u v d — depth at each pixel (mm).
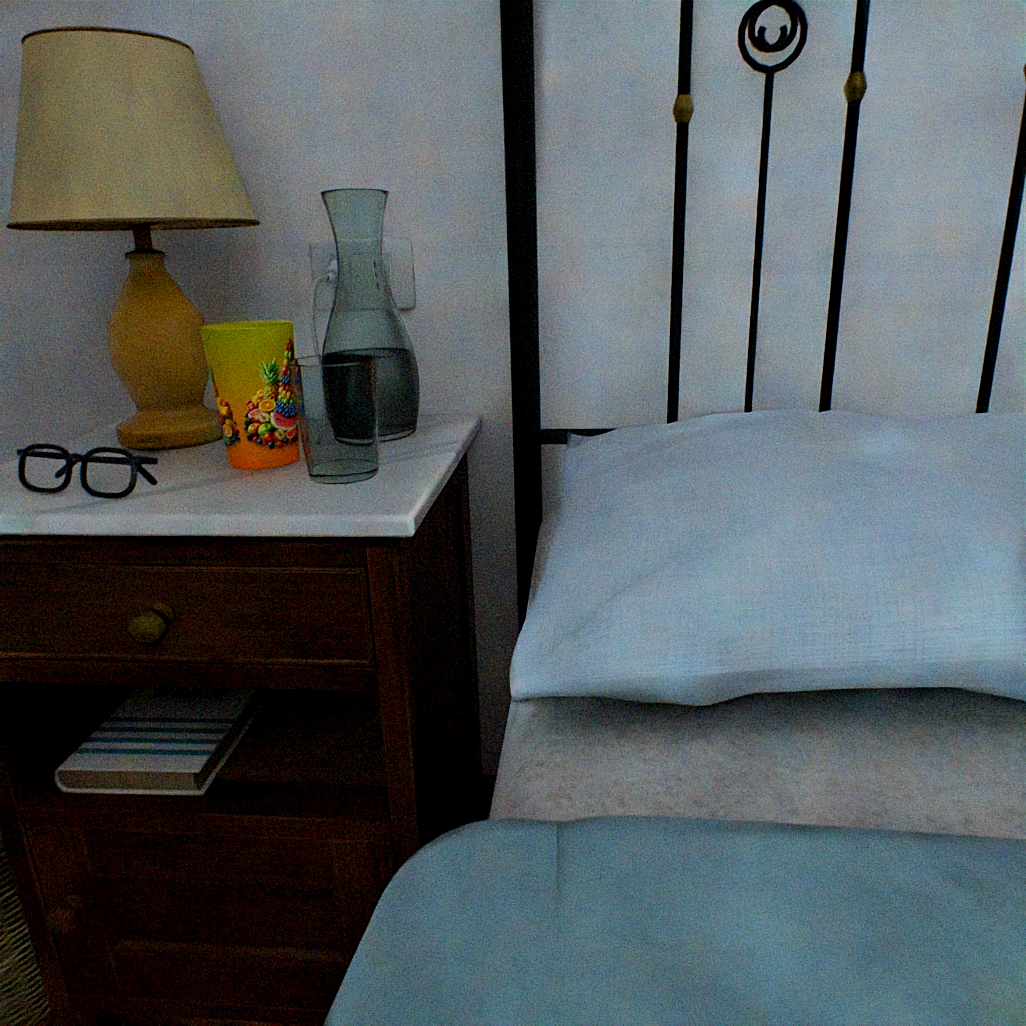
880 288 854
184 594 642
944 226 829
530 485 903
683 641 409
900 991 252
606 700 483
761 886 296
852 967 261
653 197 847
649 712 469
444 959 280
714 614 411
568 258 875
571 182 850
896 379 882
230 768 772
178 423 804
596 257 872
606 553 495
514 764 443
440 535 824
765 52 758
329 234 891
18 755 729
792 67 797
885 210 830
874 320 865
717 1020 247
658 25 796
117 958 779
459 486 901
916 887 292
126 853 735
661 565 461
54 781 760
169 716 812
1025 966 259
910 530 433
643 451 689
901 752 426
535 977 268
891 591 404
